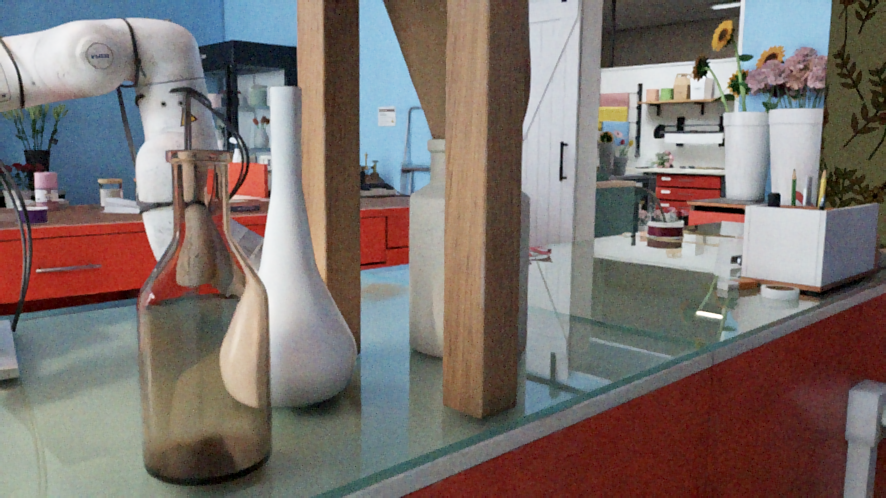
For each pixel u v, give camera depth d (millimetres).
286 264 598
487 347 576
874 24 1308
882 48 1307
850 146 1349
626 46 11690
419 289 755
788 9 3546
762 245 1153
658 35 11278
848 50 1341
